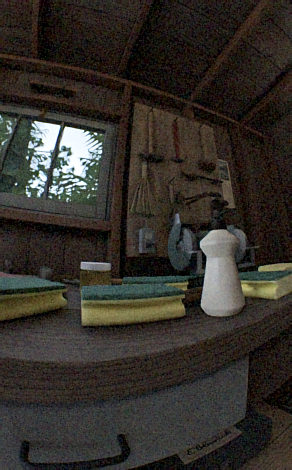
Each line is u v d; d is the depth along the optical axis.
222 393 0.157
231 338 0.176
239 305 0.236
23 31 0.799
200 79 1.298
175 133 1.126
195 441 0.113
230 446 0.229
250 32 0.879
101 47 1.019
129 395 0.124
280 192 1.529
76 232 0.801
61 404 0.095
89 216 0.834
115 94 1.191
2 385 0.073
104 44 1.011
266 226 1.390
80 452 0.071
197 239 0.699
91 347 0.142
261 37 0.967
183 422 0.124
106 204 0.913
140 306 0.237
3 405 0.070
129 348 0.148
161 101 1.324
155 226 0.874
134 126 1.030
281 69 1.173
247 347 0.179
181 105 1.365
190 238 0.643
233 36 0.973
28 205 0.722
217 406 0.146
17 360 0.090
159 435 0.108
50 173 0.819
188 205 0.998
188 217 0.971
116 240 0.784
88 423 0.094
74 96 1.034
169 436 0.110
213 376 0.164
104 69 1.169
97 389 0.105
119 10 0.821
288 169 1.515
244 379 0.175
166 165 1.029
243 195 1.365
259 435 0.253
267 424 0.280
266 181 1.607
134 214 0.850
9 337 0.120
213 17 0.878
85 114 0.996
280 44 0.991
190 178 1.058
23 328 0.150
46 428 0.075
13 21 0.722
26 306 0.187
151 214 0.863
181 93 1.419
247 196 1.327
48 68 0.965
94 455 0.073
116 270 0.736
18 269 0.627
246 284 0.345
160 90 1.267
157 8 0.830
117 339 0.168
